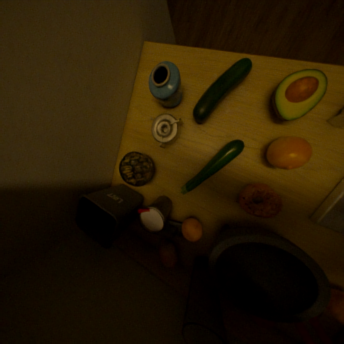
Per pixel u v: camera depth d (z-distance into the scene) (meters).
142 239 0.404
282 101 0.198
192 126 0.287
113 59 0.247
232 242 0.217
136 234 0.415
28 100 0.164
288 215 0.249
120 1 0.215
